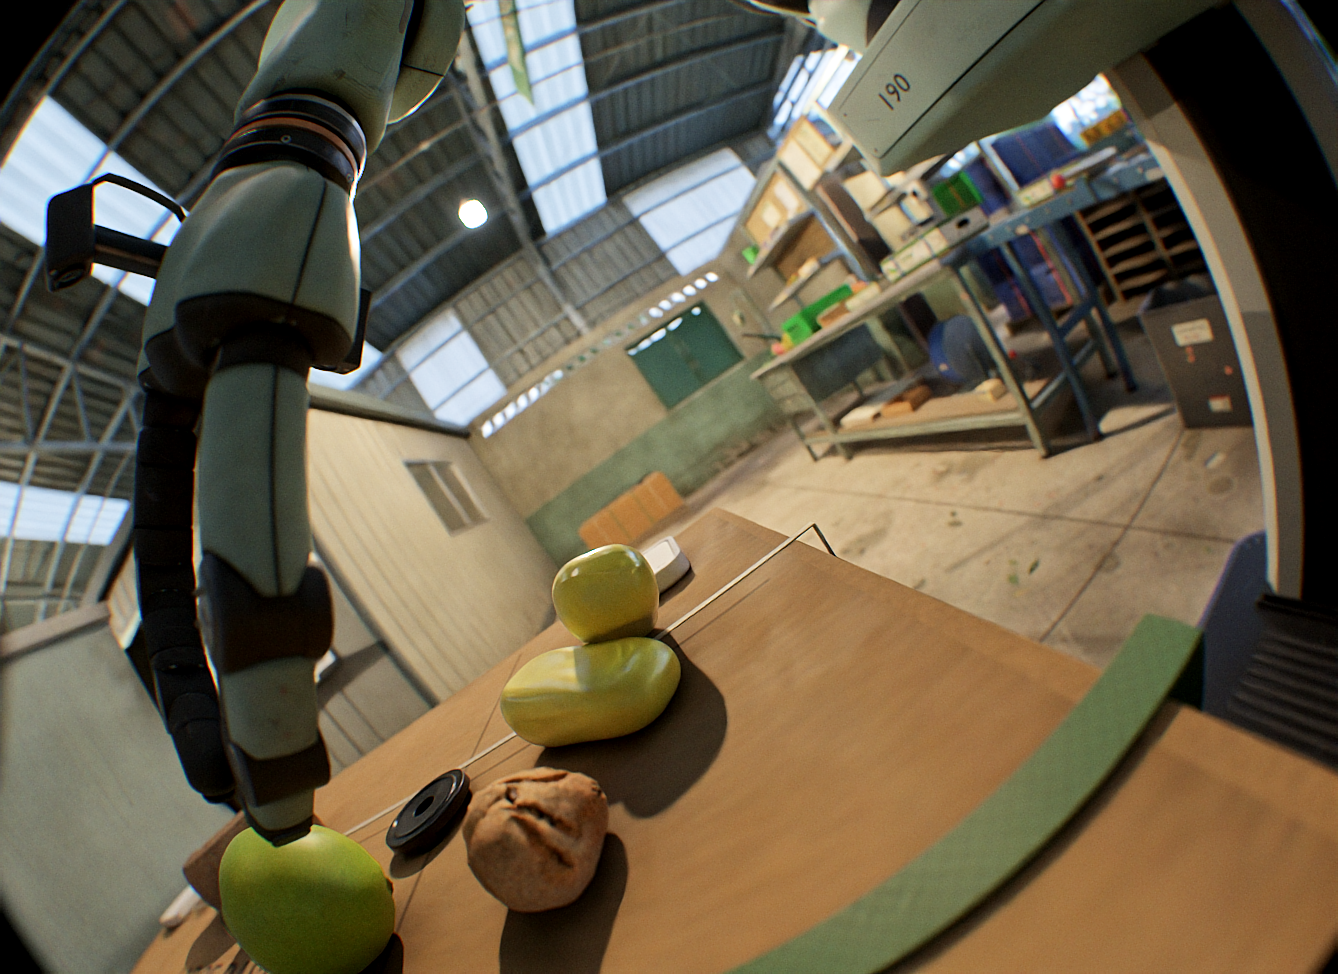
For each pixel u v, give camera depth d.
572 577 0.195
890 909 0.057
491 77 3.302
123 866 0.203
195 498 1.763
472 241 5.378
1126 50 0.150
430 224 4.655
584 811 0.115
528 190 5.098
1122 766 0.050
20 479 1.600
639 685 0.166
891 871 0.066
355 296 0.106
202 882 0.159
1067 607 0.936
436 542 3.274
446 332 6.095
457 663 2.496
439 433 5.057
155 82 0.906
